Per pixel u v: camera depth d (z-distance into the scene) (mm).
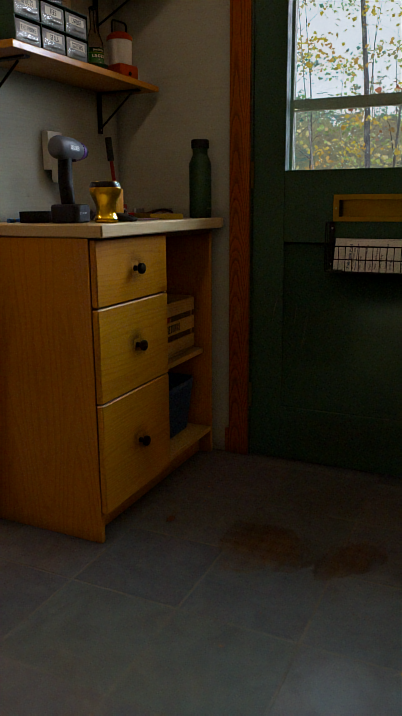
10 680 1302
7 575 1674
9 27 1631
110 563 1727
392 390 2193
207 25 2186
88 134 2256
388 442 2230
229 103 2212
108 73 1990
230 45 2150
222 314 2396
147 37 2287
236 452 2478
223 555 1762
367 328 2184
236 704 1235
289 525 1923
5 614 1514
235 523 1938
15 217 1958
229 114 2220
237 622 1479
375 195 2069
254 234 2275
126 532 1890
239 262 2304
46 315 1735
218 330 2417
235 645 1401
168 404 2081
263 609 1525
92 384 1719
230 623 1475
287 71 2109
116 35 2157
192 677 1307
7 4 1619
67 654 1377
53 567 1710
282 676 1308
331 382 2280
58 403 1784
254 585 1622
